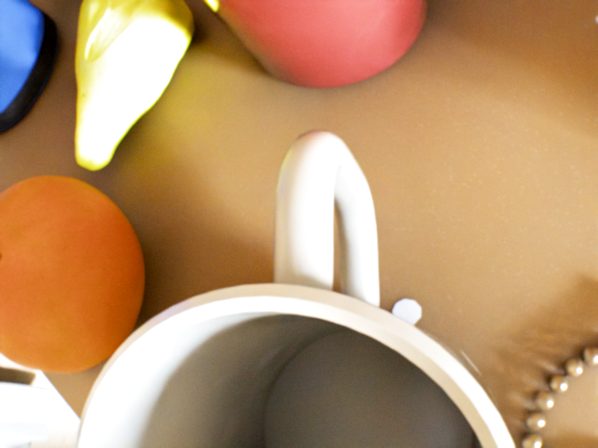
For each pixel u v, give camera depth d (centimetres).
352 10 13.3
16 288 12.9
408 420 14.5
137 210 19.6
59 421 70.5
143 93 18.7
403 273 16.1
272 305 7.4
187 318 7.8
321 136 9.7
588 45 15.4
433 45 17.2
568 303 14.2
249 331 10.1
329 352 15.7
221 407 12.8
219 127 19.2
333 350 15.7
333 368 15.5
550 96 15.5
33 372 59.1
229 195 18.5
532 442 13.2
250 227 18.0
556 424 13.6
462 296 15.3
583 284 14.2
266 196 18.0
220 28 20.2
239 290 7.6
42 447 69.7
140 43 17.6
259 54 16.3
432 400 14.4
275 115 18.5
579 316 14.0
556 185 15.0
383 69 17.1
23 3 20.8
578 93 15.2
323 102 18.1
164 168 19.6
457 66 16.8
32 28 21.2
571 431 13.4
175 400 10.4
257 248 17.7
